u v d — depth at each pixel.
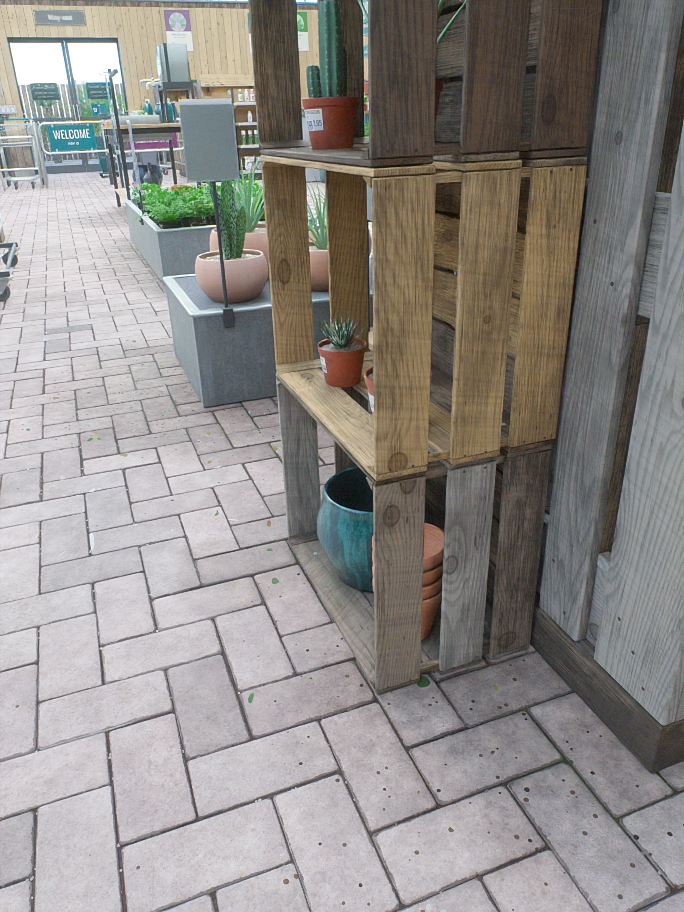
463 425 0.973
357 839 0.915
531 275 0.913
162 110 6.714
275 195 1.235
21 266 4.808
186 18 13.772
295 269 1.302
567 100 0.840
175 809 0.963
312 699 1.138
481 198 0.844
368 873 0.874
